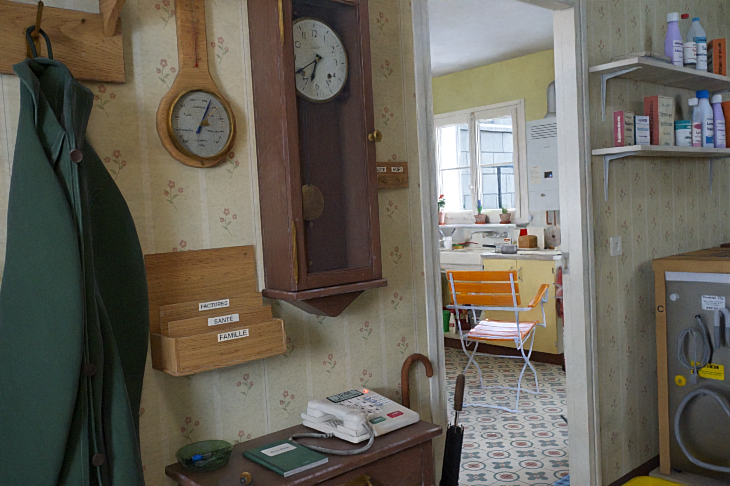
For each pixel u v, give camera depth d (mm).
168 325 1393
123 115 1410
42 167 1170
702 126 3029
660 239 3025
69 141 1188
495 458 3422
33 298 1154
